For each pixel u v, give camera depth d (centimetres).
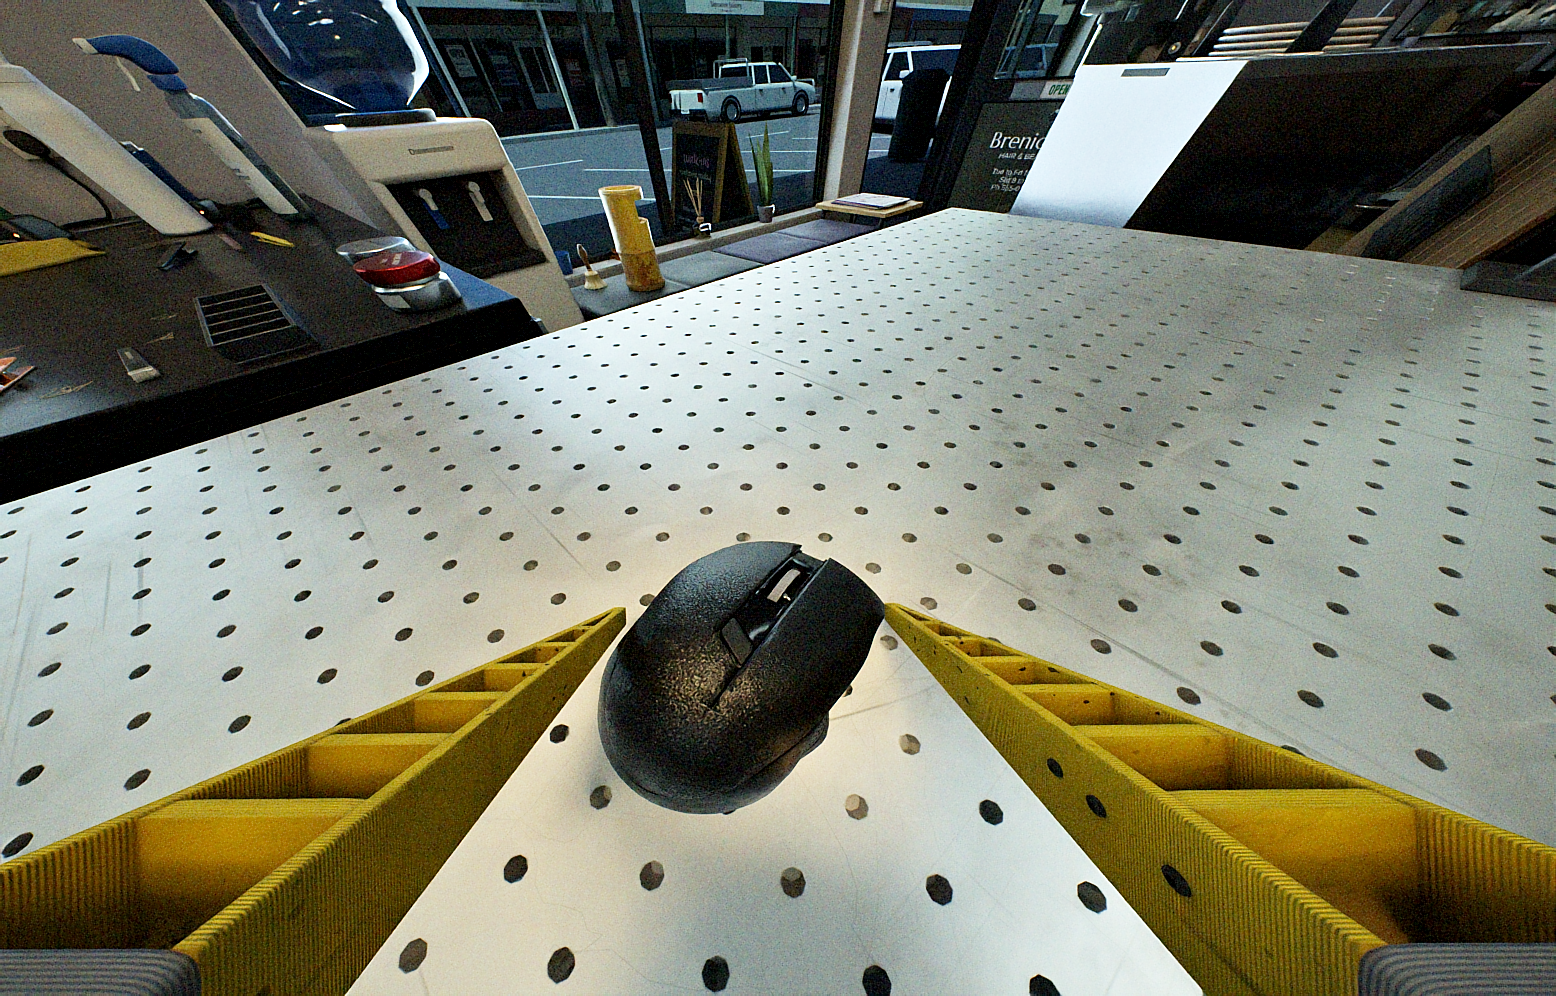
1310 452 19.6
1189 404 22.7
